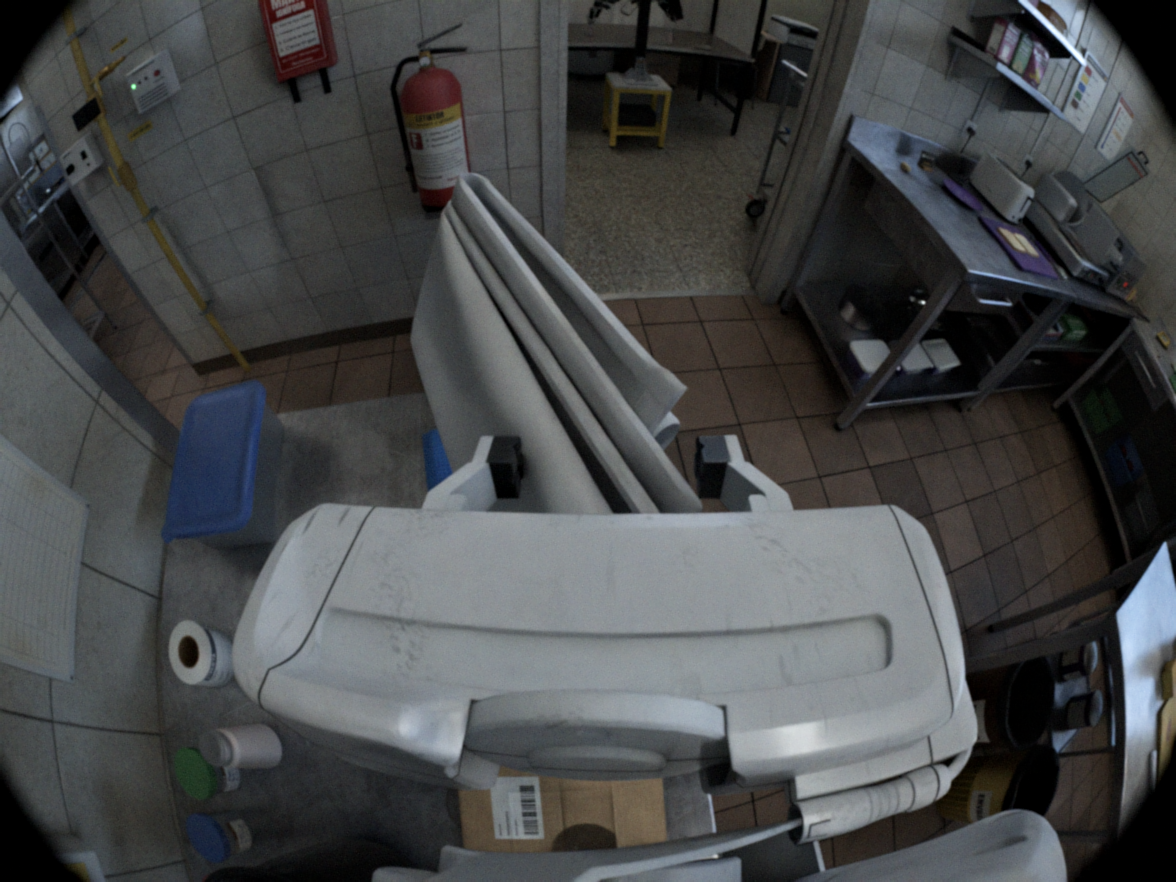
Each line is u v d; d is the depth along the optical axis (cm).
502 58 95.2
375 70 89.6
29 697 14.5
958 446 165.5
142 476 45.1
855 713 7.5
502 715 7.7
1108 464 140.6
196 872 23.9
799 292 177.9
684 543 11.8
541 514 13.0
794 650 9.3
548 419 18.5
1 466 18.4
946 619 8.8
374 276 154.9
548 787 38.0
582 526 12.5
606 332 18.4
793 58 308.1
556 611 10.5
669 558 11.5
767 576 10.8
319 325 169.0
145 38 46.3
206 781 27.7
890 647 8.7
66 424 30.1
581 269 204.5
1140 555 105.3
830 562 10.8
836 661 8.9
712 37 265.0
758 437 164.1
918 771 6.9
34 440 24.3
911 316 175.4
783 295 195.0
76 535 29.8
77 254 223.7
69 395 30.7
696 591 10.7
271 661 8.4
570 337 18.8
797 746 7.3
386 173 120.1
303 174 111.2
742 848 7.8
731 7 233.3
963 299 100.7
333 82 88.5
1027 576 133.3
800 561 11.0
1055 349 133.4
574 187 241.1
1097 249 90.3
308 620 10.1
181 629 37.8
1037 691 79.5
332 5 67.7
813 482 155.7
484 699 8.4
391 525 12.7
